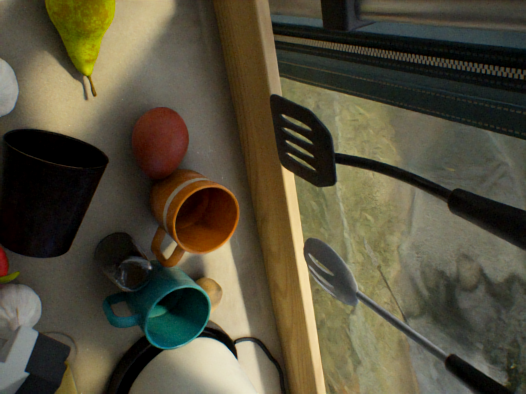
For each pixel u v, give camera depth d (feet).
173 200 1.737
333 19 1.468
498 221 0.995
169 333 1.962
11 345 0.421
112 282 1.978
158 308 2.076
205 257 2.190
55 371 0.427
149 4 1.710
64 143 1.687
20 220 1.499
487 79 1.334
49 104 1.638
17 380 0.393
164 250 2.062
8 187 1.476
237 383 1.987
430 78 1.499
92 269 1.912
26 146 1.623
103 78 1.705
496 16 1.096
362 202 9.205
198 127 1.964
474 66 1.343
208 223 1.966
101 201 1.843
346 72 1.792
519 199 9.801
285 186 1.921
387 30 1.557
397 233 10.156
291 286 2.226
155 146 1.693
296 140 1.511
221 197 1.915
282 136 1.586
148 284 1.862
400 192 9.933
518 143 9.478
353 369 10.824
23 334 0.436
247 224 2.260
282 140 1.596
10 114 1.586
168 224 1.743
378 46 1.609
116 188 1.859
